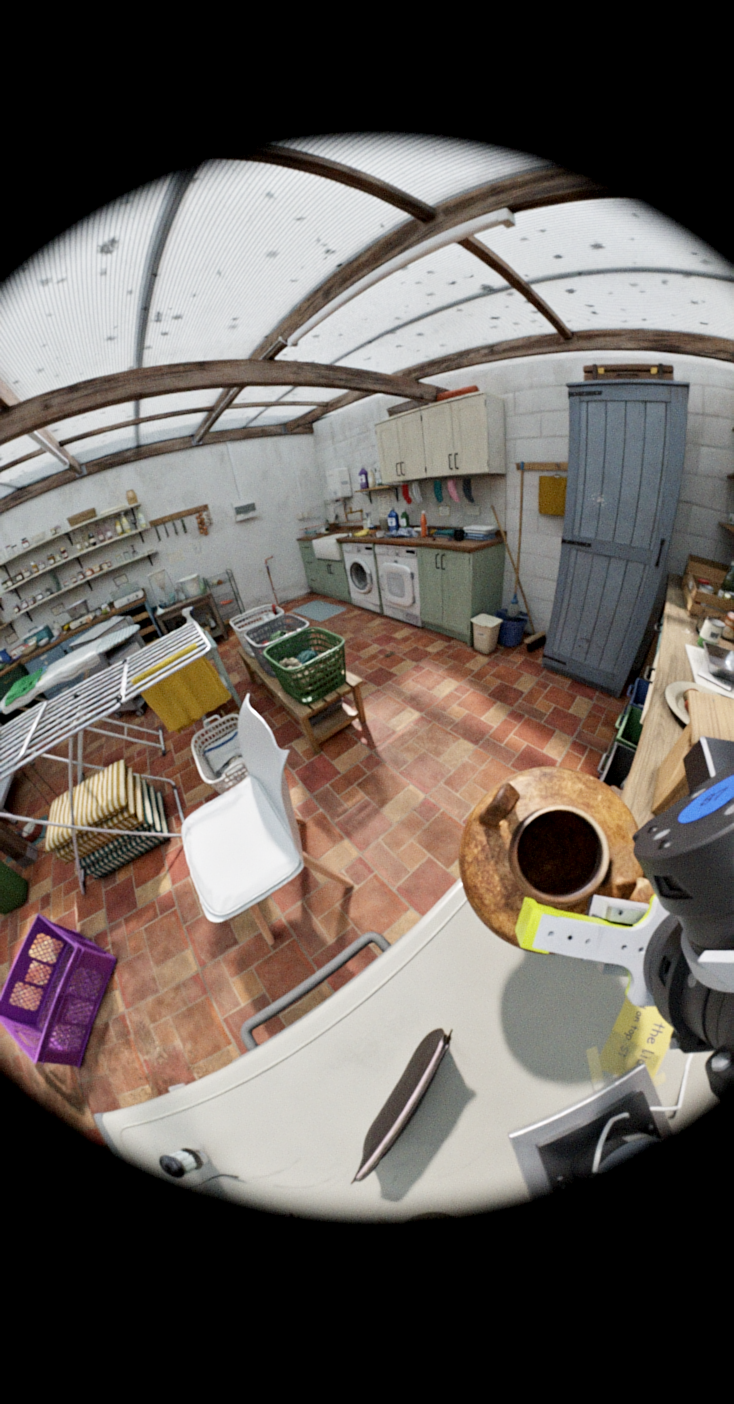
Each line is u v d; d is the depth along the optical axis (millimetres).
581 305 596
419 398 1801
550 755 1504
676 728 501
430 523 2885
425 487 2686
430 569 2496
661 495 1023
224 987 737
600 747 1469
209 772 1566
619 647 1604
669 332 505
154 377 810
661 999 50
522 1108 119
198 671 1192
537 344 1010
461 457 1961
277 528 3792
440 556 2333
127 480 2313
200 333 774
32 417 536
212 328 766
